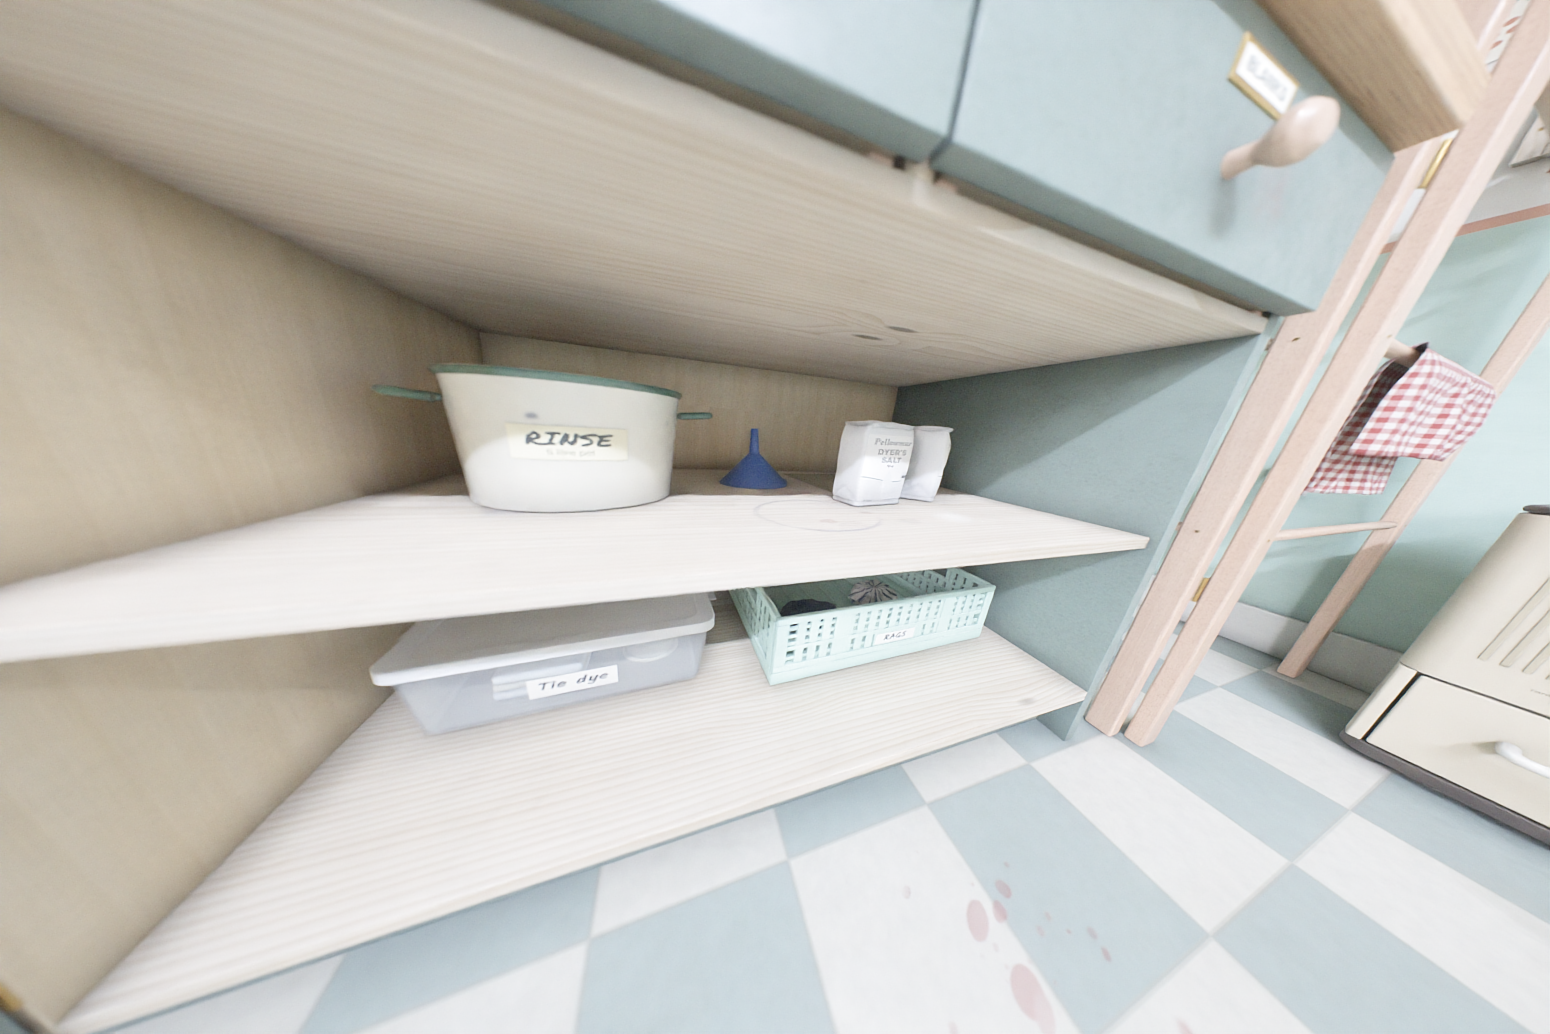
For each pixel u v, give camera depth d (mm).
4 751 156
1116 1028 244
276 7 108
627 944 268
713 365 678
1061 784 419
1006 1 145
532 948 262
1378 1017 258
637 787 298
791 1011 242
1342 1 185
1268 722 543
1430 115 241
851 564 257
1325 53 209
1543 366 511
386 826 258
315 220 236
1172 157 199
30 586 156
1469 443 558
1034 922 296
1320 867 351
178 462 211
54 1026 169
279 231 256
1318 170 244
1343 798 427
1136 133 186
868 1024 239
